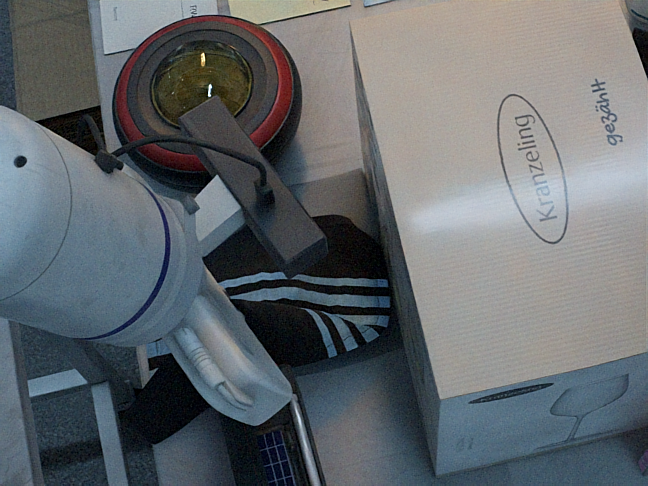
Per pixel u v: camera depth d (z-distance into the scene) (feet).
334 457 2.991
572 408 2.596
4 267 1.806
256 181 2.355
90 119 2.149
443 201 2.444
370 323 3.098
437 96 2.539
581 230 2.420
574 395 2.490
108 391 5.248
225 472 2.978
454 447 2.678
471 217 2.430
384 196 2.628
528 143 2.495
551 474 2.968
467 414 2.429
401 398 3.049
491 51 2.583
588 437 2.923
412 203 2.442
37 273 1.869
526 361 2.313
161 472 2.978
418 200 2.445
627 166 2.476
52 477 5.764
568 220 2.428
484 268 2.387
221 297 2.647
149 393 2.988
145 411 2.994
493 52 2.582
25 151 1.828
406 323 2.798
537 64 2.571
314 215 3.245
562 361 2.313
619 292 2.370
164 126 3.080
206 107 2.492
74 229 1.906
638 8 3.409
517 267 2.388
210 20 3.207
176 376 2.957
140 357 3.097
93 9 3.518
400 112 2.524
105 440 5.161
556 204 2.441
